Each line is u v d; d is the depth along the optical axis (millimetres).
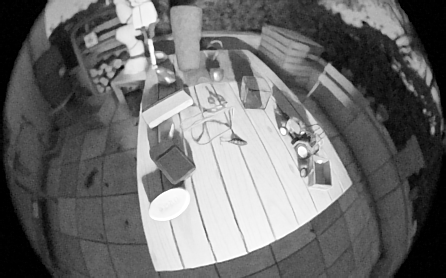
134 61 792
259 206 273
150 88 472
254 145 364
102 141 1087
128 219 750
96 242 545
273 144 371
